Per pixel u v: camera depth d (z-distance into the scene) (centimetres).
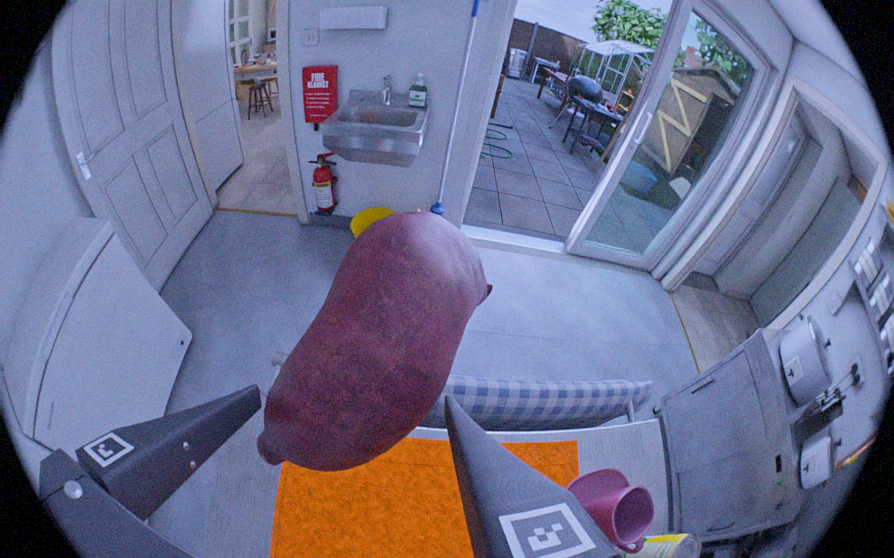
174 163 120.4
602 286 187.9
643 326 169.4
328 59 104.3
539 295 173.3
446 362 11.3
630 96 679.1
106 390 48.0
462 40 98.4
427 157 145.4
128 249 93.8
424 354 10.2
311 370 9.3
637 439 35.3
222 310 130.4
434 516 26.7
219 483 22.9
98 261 49.0
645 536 23.0
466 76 111.5
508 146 314.0
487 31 94.4
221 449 26.1
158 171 107.8
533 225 218.7
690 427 94.4
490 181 251.4
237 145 203.9
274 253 162.4
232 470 24.8
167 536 43.8
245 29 305.7
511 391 39.8
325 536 22.5
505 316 159.5
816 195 94.3
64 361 28.1
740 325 188.9
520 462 6.5
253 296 140.4
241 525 20.1
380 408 9.2
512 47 635.1
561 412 41.3
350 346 9.4
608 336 160.1
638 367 147.4
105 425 42.1
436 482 29.7
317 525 23.2
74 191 49.5
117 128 64.4
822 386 29.5
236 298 137.2
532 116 425.3
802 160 93.2
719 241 192.3
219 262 150.0
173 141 113.7
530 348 148.2
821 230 101.5
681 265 179.5
